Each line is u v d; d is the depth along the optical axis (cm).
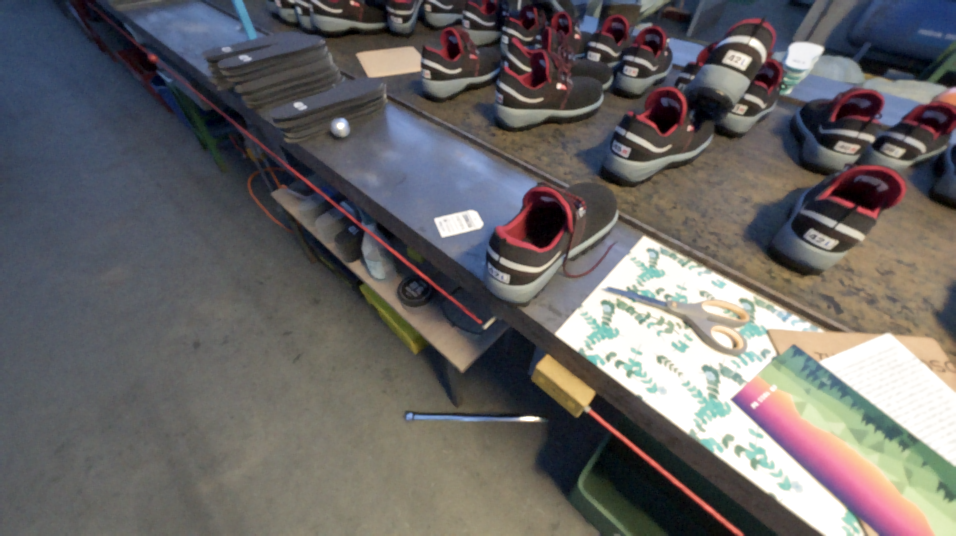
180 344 126.9
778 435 40.0
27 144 207.5
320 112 76.8
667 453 88.8
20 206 172.3
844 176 53.1
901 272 57.1
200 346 126.6
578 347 46.6
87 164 196.2
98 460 102.4
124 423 109.1
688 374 44.5
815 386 43.4
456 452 106.2
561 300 51.7
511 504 98.0
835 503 35.9
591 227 54.1
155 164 197.9
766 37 55.2
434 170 72.2
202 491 98.1
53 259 151.1
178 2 144.6
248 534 92.2
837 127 69.4
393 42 120.7
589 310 50.5
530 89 76.6
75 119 227.6
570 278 54.5
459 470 103.1
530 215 53.6
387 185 68.6
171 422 109.6
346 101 78.6
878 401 42.4
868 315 51.4
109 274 146.6
